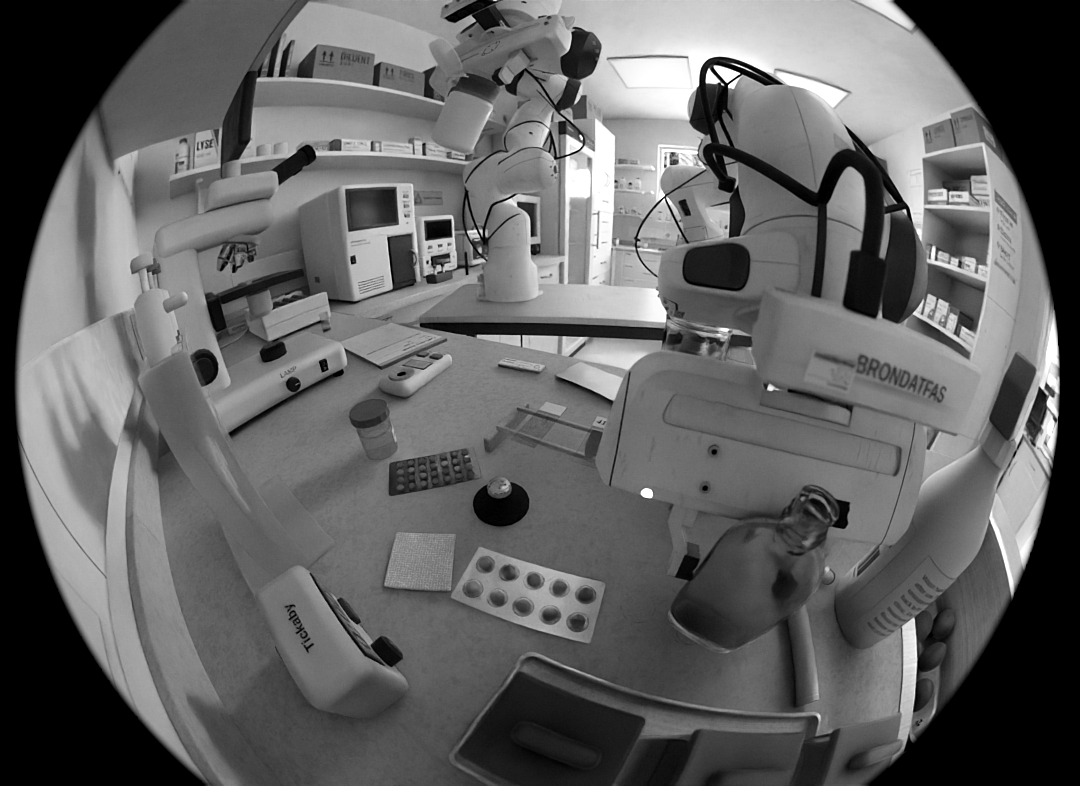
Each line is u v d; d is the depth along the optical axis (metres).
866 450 0.096
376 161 1.075
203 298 0.251
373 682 0.085
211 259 0.681
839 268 0.085
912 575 0.063
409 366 0.437
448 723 0.098
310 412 0.365
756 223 0.119
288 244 0.969
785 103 0.089
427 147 1.215
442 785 0.059
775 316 0.065
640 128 2.650
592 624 0.158
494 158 0.631
